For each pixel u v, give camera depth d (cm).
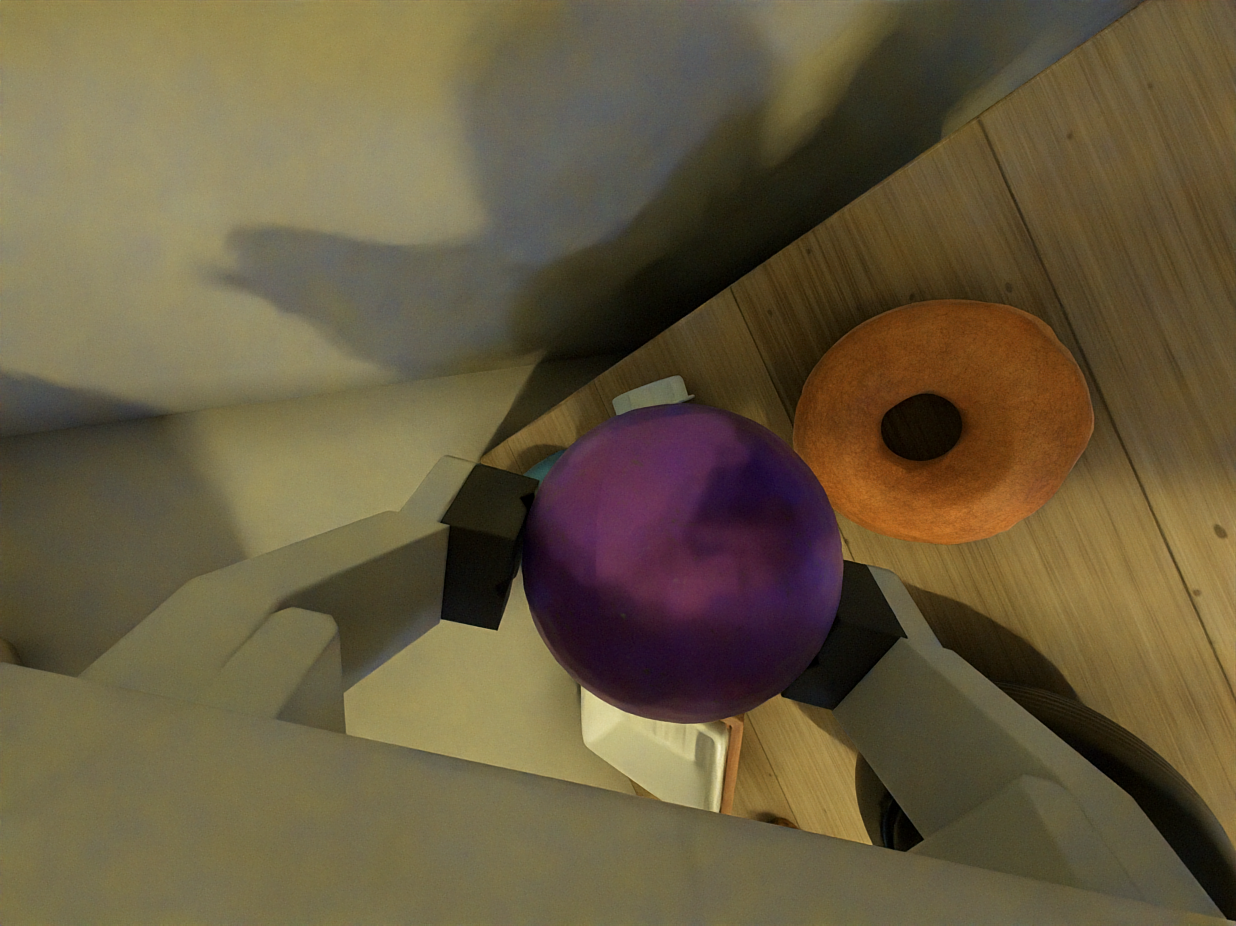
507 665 38.9
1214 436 16.8
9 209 14.2
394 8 13.6
